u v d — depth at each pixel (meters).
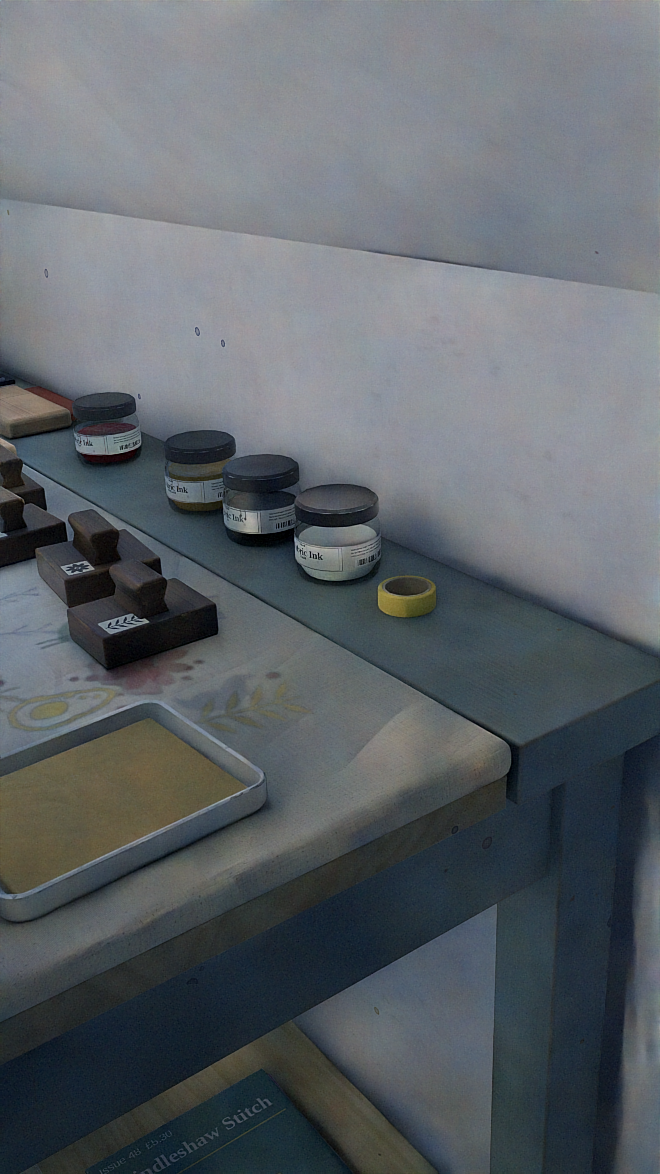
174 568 0.905
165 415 1.273
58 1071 0.586
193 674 0.743
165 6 0.785
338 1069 1.272
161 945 0.546
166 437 1.286
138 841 0.552
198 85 0.854
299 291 1.003
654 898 0.847
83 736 0.656
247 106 0.833
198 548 0.953
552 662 0.748
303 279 0.993
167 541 0.970
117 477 1.133
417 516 0.954
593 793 0.779
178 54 0.832
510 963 0.861
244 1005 0.653
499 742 0.656
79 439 1.159
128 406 1.153
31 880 0.539
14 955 0.509
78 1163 1.174
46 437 1.271
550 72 0.589
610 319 0.735
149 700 0.677
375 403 0.958
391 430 0.951
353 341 0.960
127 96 0.954
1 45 1.035
